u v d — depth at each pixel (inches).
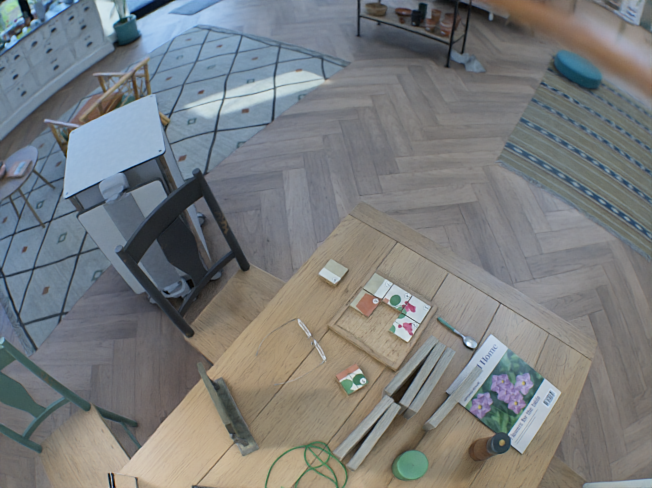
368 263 45.62
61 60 128.21
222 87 117.81
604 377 62.77
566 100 113.55
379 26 140.34
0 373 34.66
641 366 62.50
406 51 127.81
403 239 47.26
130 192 48.82
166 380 67.71
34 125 120.78
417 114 106.40
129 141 52.83
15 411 61.52
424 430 35.01
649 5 168.94
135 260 42.19
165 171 53.59
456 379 37.43
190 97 116.07
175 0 179.40
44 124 119.72
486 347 39.07
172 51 137.67
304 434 35.40
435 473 32.49
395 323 40.67
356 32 137.03
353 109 108.03
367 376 38.44
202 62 129.10
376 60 123.87
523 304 41.75
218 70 124.48
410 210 87.34
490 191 90.00
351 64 122.48
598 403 60.00
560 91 116.65
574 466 53.89
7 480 51.77
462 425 34.95
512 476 31.29
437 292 43.23
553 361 37.63
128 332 73.12
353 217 49.30
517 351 38.74
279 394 37.70
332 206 88.63
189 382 67.58
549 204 87.54
